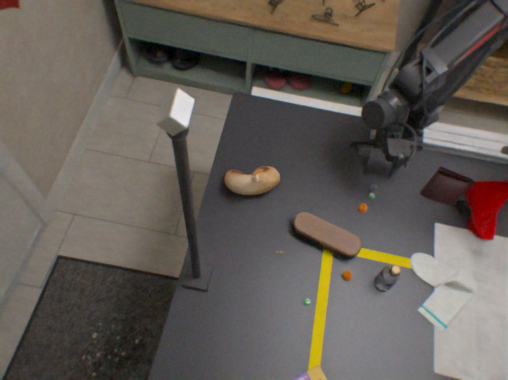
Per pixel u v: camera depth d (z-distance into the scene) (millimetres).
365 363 975
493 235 1135
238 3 1834
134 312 1693
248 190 1093
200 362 954
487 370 985
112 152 2023
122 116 2117
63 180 1878
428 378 970
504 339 1019
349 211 1144
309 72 1975
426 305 1039
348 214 1139
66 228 1841
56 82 1703
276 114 1274
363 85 2211
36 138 1645
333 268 1070
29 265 1762
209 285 1031
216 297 1019
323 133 1253
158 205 1915
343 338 996
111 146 2037
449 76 1065
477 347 1007
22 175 1576
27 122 1571
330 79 2217
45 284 1728
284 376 952
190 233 807
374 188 1157
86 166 1981
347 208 1147
